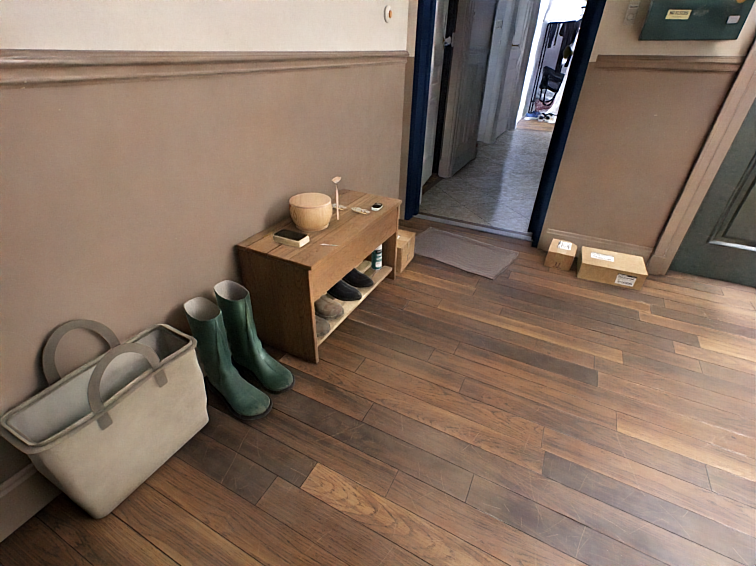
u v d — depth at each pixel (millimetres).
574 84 2025
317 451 1181
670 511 1057
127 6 919
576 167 2108
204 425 1245
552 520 1027
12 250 843
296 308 1391
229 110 1244
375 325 1714
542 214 2304
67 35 833
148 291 1153
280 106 1443
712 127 1772
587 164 2077
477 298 1914
